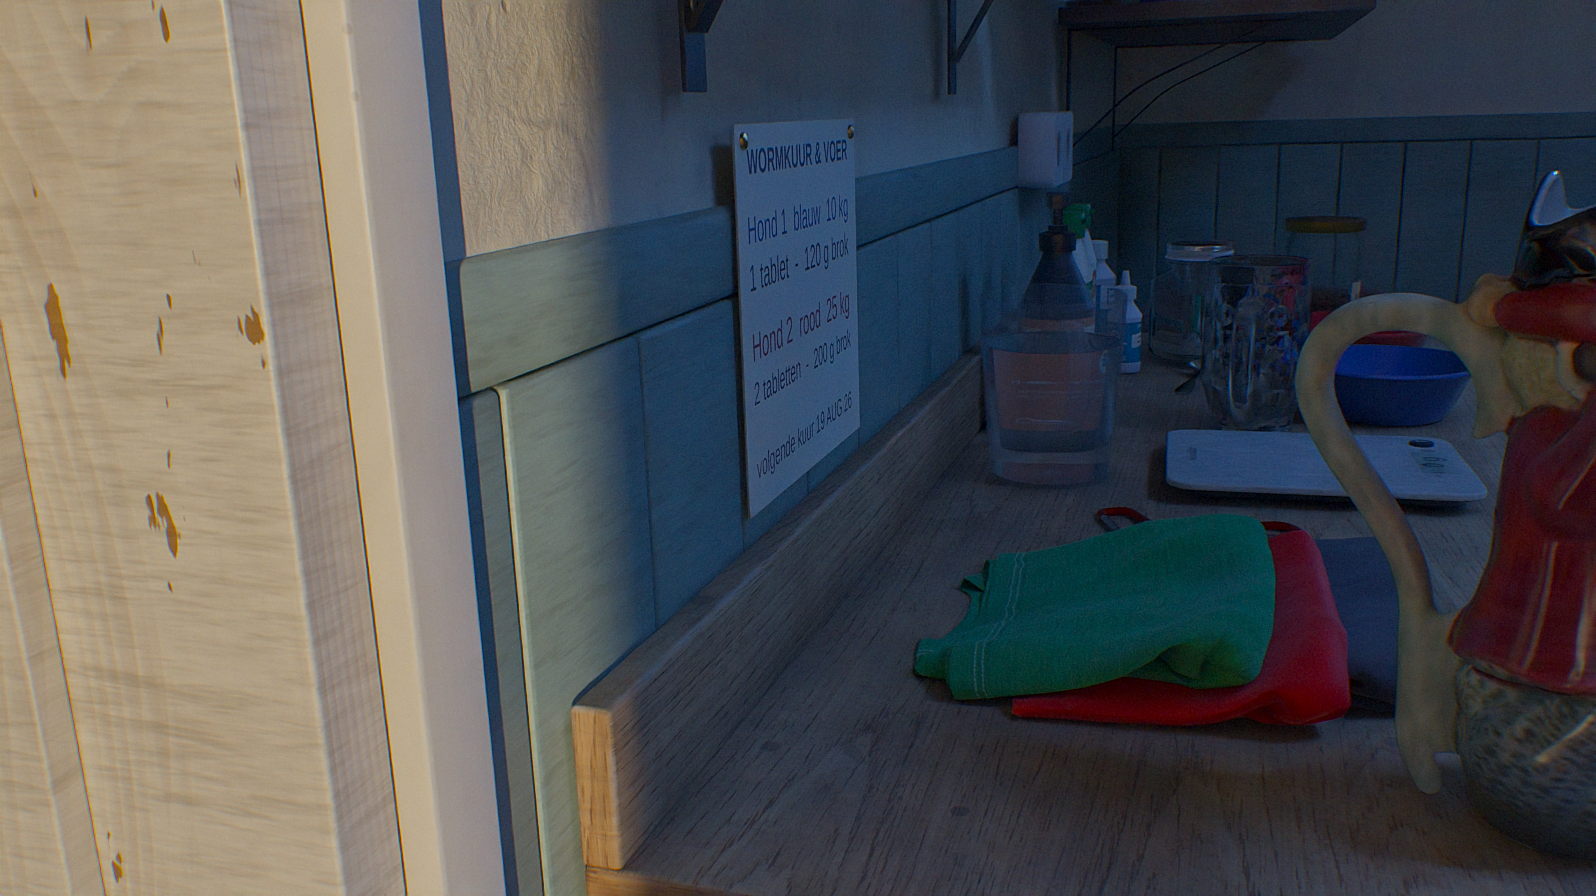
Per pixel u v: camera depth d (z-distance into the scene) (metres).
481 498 0.451
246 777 0.389
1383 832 0.537
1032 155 1.462
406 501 0.389
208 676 0.384
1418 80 2.467
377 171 0.368
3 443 0.377
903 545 0.907
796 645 0.726
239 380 0.354
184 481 0.368
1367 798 0.563
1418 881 0.503
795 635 0.723
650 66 0.580
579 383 0.513
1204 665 0.641
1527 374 0.485
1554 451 0.474
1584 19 2.361
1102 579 0.779
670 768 0.566
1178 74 2.592
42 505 0.387
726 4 0.658
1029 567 0.815
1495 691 0.511
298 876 0.392
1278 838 0.535
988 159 1.301
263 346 0.348
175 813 0.402
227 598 0.374
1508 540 0.500
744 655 0.647
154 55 0.337
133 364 0.364
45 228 0.361
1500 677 0.499
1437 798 0.561
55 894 0.409
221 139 0.337
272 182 0.346
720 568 0.666
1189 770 0.591
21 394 0.379
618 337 0.548
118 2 0.336
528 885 0.496
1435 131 2.471
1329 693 0.606
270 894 0.398
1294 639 0.645
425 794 0.410
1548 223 0.504
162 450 0.368
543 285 0.483
